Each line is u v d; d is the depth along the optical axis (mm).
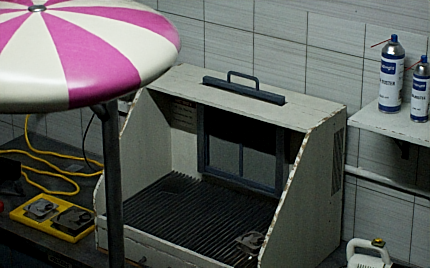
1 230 3255
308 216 2894
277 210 2735
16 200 3421
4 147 3810
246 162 3131
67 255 3091
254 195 3171
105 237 3070
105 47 1855
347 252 2905
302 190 2823
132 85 1827
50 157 3727
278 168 3028
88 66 1800
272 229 2721
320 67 3003
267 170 3080
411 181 2936
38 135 3908
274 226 2727
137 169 3194
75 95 1764
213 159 3201
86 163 3679
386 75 2745
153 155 3251
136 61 1851
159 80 3142
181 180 3221
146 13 2049
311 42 2994
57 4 2021
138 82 1835
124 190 3160
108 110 2209
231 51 3193
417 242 2992
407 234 3005
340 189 3041
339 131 2942
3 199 3428
